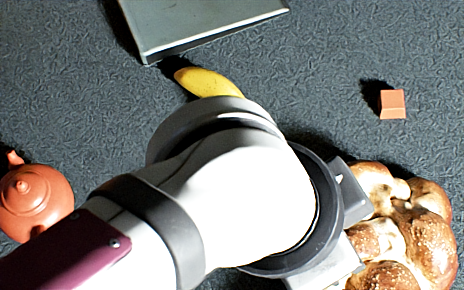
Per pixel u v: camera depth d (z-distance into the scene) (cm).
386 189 79.8
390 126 88.6
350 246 46.9
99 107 92.6
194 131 35.8
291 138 88.9
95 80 94.2
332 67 92.4
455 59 91.6
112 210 32.9
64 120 92.2
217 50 94.7
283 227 36.8
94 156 89.9
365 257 75.2
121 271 31.0
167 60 94.6
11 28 98.6
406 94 90.2
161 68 94.2
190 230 32.6
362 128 88.8
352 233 75.8
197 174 33.8
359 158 87.2
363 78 91.5
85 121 92.0
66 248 31.2
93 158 89.8
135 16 94.7
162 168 34.7
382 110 87.9
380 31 94.0
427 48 92.6
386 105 87.9
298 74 92.4
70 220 32.4
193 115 36.2
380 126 88.7
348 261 45.6
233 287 82.2
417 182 82.3
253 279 82.4
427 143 87.4
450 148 86.9
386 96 88.3
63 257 30.8
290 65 93.0
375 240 75.8
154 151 36.7
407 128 88.3
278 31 95.1
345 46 93.5
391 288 73.3
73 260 30.7
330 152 87.8
